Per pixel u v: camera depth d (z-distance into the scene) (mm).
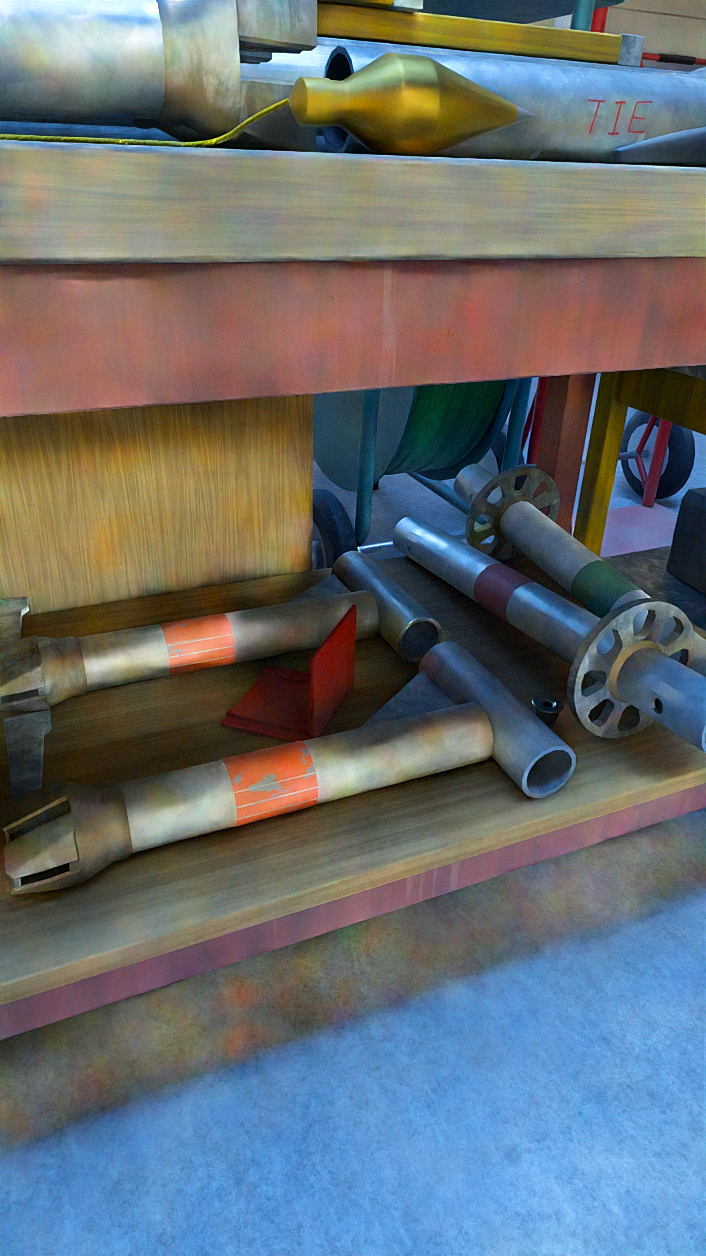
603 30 1218
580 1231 549
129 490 862
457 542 904
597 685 667
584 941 756
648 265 424
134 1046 654
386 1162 583
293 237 321
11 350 325
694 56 4053
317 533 1221
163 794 548
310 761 585
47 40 333
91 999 509
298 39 379
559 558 863
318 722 669
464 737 627
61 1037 659
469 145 446
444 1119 611
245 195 307
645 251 387
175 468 871
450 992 705
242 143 393
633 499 1786
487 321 402
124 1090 623
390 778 610
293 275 355
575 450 997
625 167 364
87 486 843
